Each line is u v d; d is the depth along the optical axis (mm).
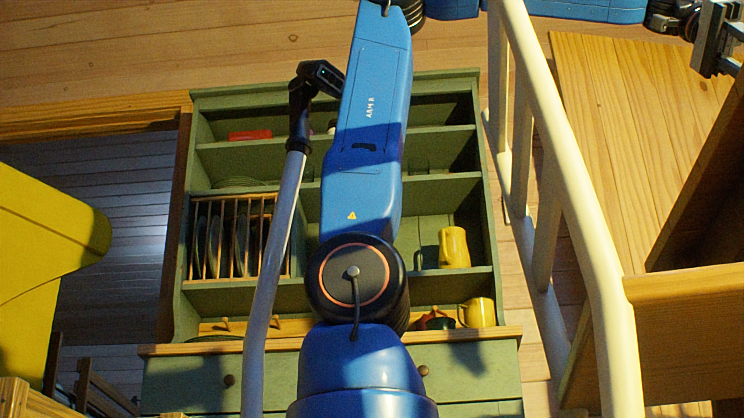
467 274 2245
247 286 2272
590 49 2592
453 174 2409
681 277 666
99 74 3059
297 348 1947
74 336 6097
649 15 1300
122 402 5143
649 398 936
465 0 1328
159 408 1902
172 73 3027
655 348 771
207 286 2280
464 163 2661
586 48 2591
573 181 728
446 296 2377
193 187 2493
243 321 2442
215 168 2639
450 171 2681
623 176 2335
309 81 1649
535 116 784
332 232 1086
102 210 4385
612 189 2303
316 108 2683
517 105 919
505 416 1828
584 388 880
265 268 1458
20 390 936
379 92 1207
